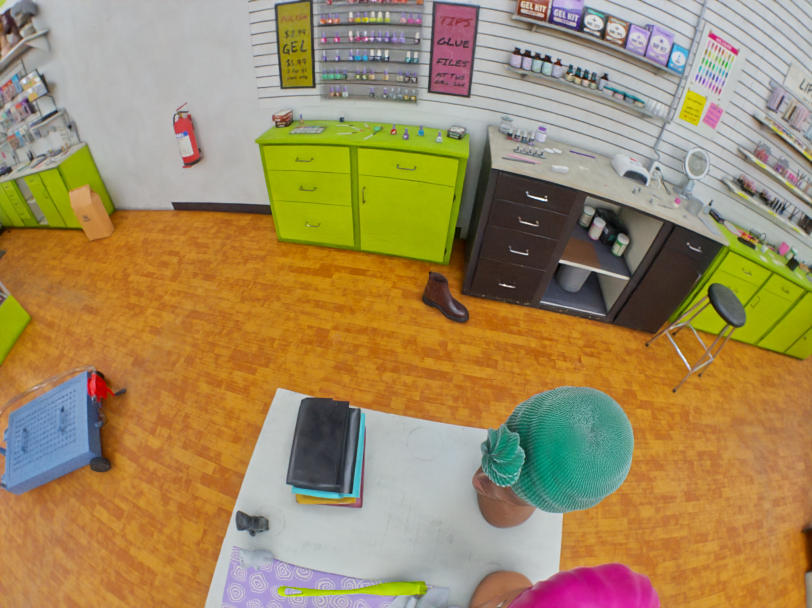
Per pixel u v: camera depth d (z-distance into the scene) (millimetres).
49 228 2663
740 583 818
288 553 536
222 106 1846
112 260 2230
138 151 2168
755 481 1190
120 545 993
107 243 2387
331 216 2084
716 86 1030
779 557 818
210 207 2594
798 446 1266
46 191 2081
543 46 1292
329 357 1764
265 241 2353
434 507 616
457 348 1833
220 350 1749
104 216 2337
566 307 1998
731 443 1389
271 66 1611
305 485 525
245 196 2462
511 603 279
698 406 1581
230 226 2478
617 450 334
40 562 773
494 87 1547
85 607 728
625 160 1461
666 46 951
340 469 549
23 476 906
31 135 1925
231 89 1742
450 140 1701
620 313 1872
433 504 620
